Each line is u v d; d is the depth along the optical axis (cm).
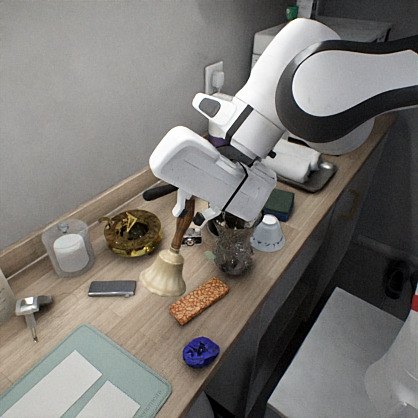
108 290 68.9
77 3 65.1
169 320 64.8
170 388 55.0
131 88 82.7
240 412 120.8
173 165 46.9
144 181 96.0
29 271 73.7
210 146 47.9
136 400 53.5
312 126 35.2
